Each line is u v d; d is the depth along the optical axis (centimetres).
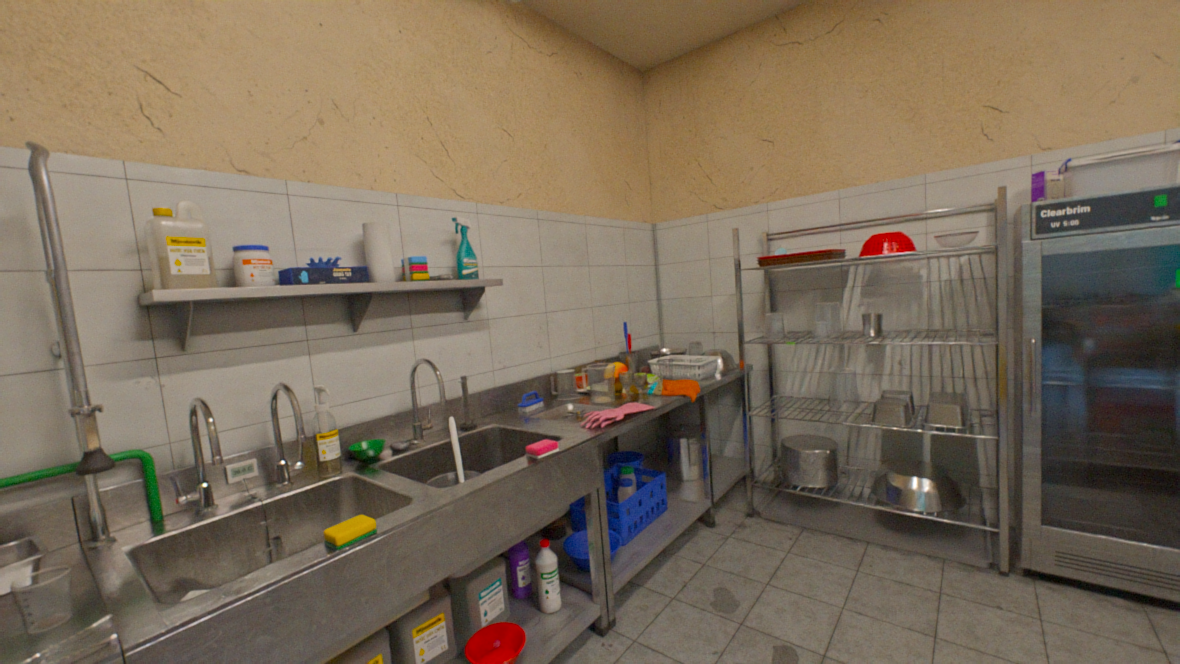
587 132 289.2
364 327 182.9
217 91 148.3
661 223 341.7
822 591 202.3
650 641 181.7
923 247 248.1
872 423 229.9
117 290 130.4
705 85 310.1
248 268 142.7
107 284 129.0
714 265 320.6
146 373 134.8
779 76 281.7
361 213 182.3
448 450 190.3
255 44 156.2
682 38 296.9
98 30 128.3
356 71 181.6
